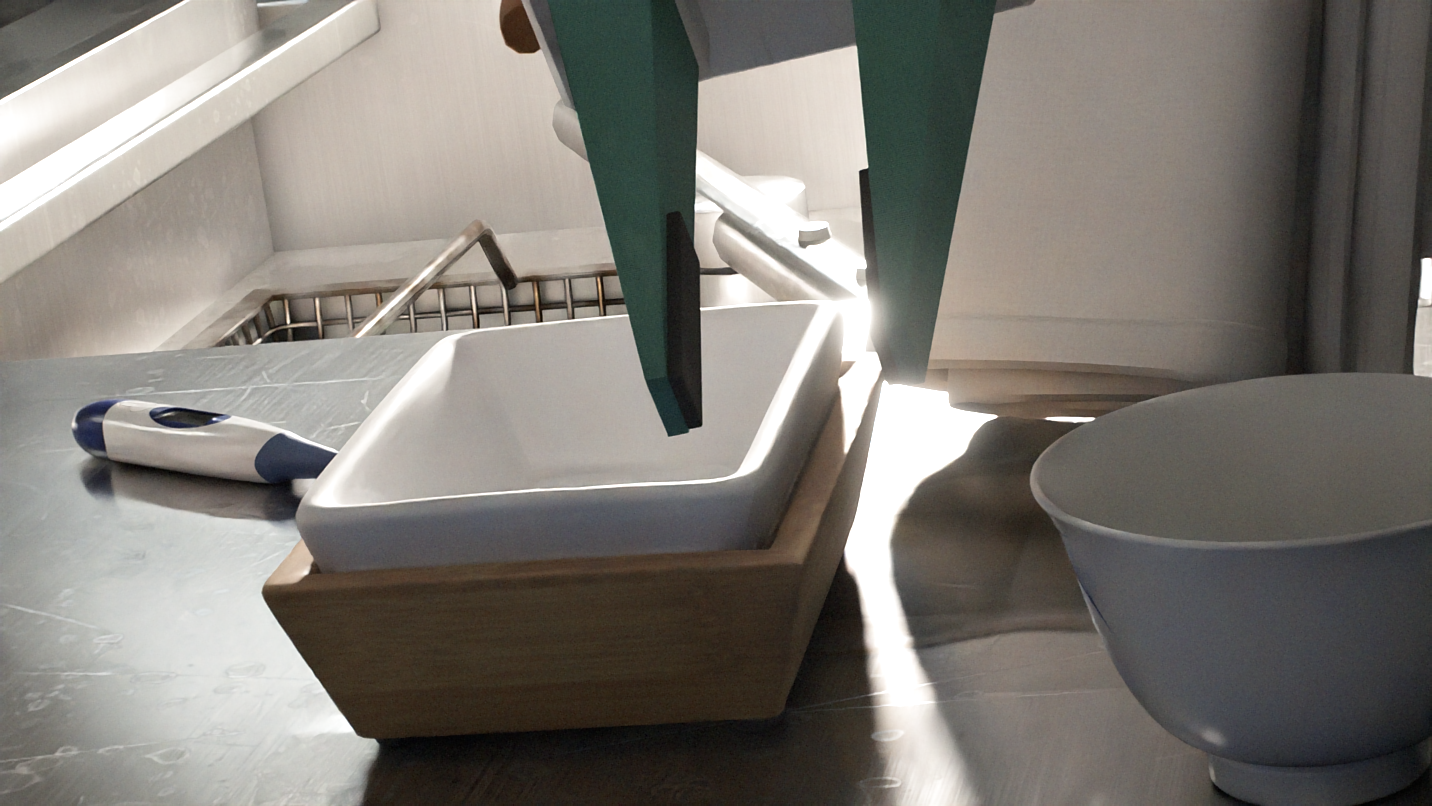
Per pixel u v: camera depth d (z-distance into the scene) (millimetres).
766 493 574
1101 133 718
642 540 576
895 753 573
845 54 1438
